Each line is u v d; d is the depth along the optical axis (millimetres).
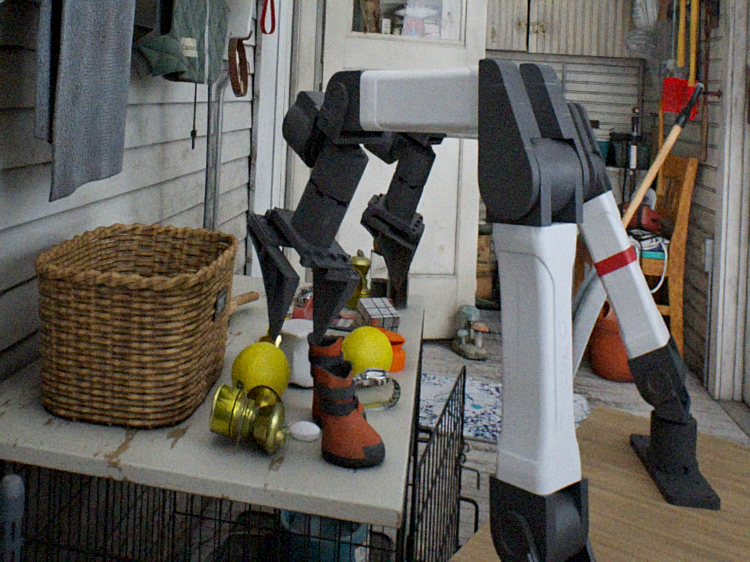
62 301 1040
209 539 2121
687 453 1113
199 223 2125
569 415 717
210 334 1138
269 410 987
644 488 1091
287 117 1015
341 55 3819
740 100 3382
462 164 3943
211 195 2216
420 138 1322
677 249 3745
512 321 732
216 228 2207
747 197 3356
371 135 962
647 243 3814
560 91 776
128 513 1598
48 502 1272
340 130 921
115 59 1248
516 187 710
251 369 1113
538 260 709
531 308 717
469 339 3840
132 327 1023
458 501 1577
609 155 4859
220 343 1212
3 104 1150
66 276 1029
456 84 797
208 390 1159
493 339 4073
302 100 1008
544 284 710
